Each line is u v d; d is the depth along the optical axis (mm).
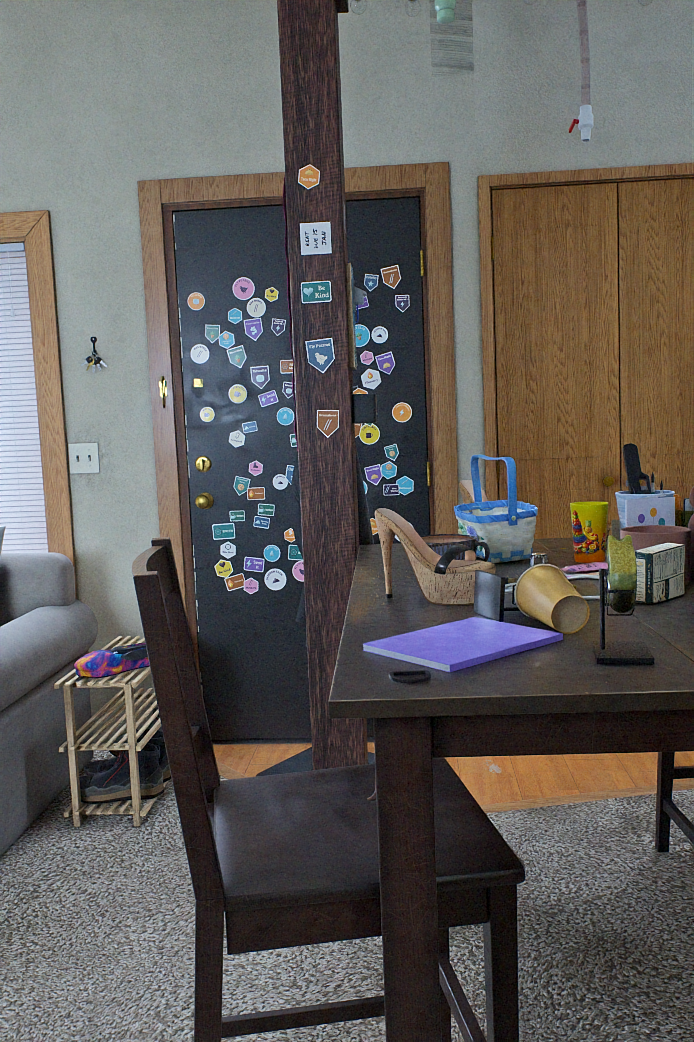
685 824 2372
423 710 1057
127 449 3509
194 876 1188
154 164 3387
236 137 3356
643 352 3341
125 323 3458
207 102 3350
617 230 3304
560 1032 1839
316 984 2030
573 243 3317
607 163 3279
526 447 3407
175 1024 1913
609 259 3316
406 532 1625
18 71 3384
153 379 3459
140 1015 1948
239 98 3341
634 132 3261
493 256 3332
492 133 3294
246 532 3515
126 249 3427
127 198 3407
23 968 2138
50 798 3065
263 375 3445
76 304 3462
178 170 3383
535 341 3363
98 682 2871
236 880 1241
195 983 1204
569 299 3339
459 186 3322
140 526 3538
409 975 1146
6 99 3398
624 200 3290
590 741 1122
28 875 2592
